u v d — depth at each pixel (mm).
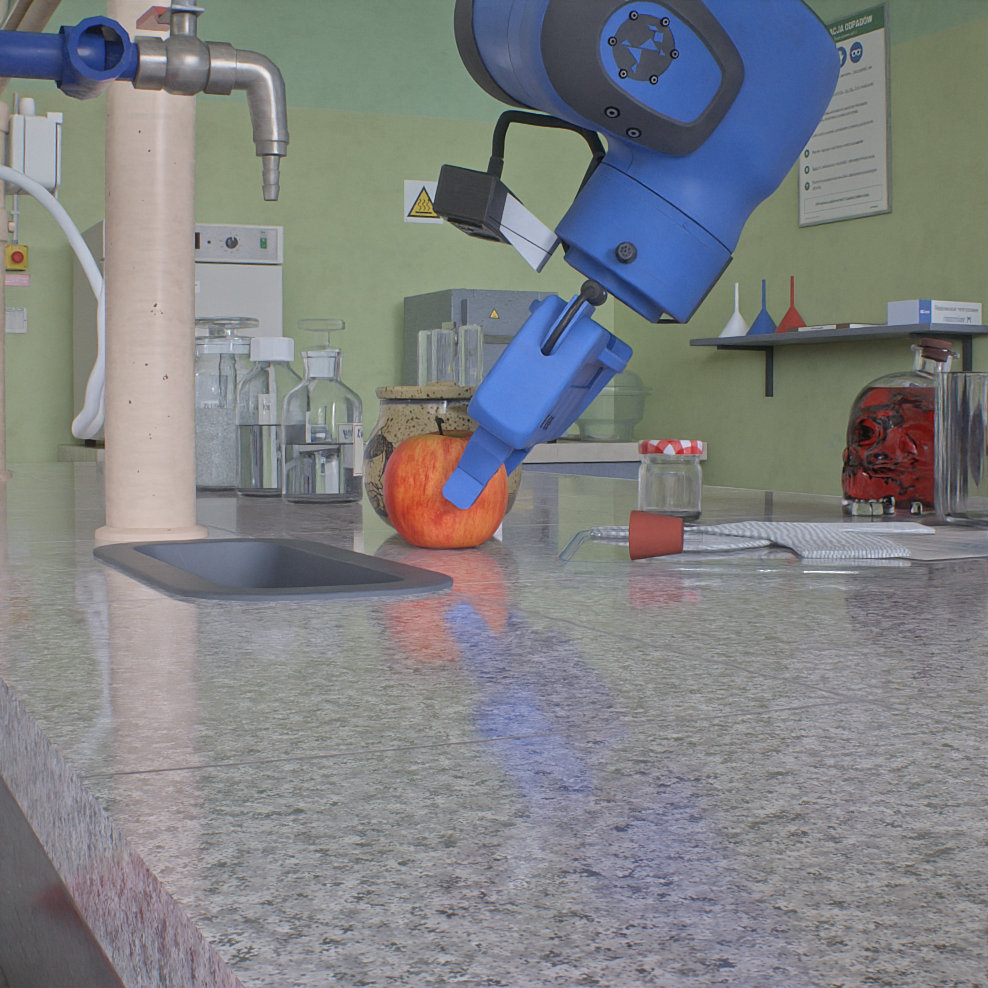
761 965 209
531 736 363
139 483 910
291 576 839
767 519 1083
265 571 868
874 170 4386
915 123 4232
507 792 309
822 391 4667
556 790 310
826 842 270
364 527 1012
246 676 444
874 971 206
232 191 5190
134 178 901
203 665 463
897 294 4332
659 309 836
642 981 204
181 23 692
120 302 908
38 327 4936
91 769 326
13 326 4895
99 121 4987
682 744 353
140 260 903
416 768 330
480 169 5575
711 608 597
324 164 5324
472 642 511
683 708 396
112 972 292
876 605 603
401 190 5450
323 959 213
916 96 4223
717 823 284
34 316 4929
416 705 401
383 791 310
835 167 4552
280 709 395
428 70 5472
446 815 291
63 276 4963
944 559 788
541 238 842
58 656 477
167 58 686
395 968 209
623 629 540
